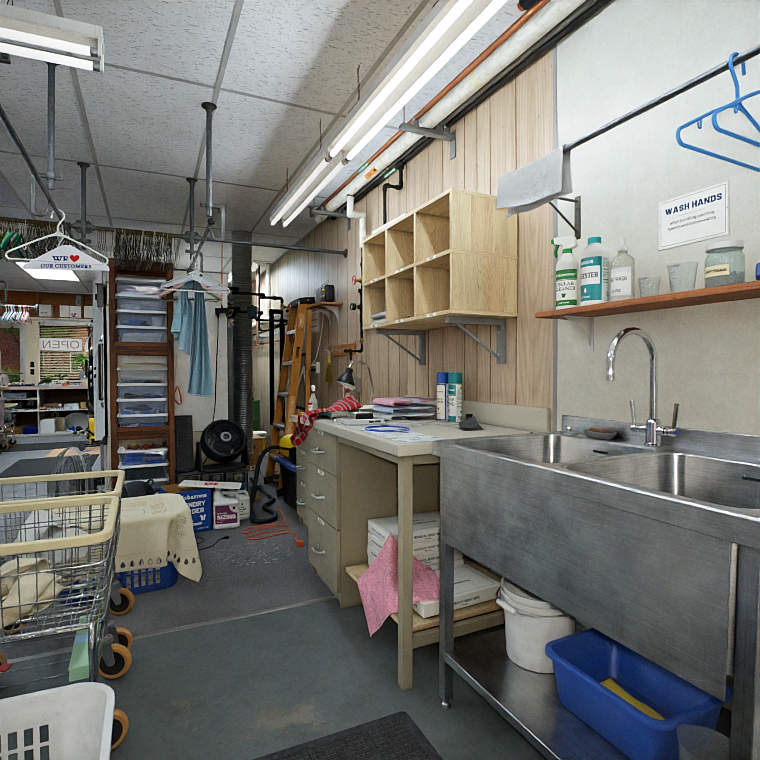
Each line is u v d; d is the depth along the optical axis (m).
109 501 1.783
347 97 2.399
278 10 1.800
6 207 3.957
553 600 1.153
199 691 1.714
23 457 6.335
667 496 0.893
